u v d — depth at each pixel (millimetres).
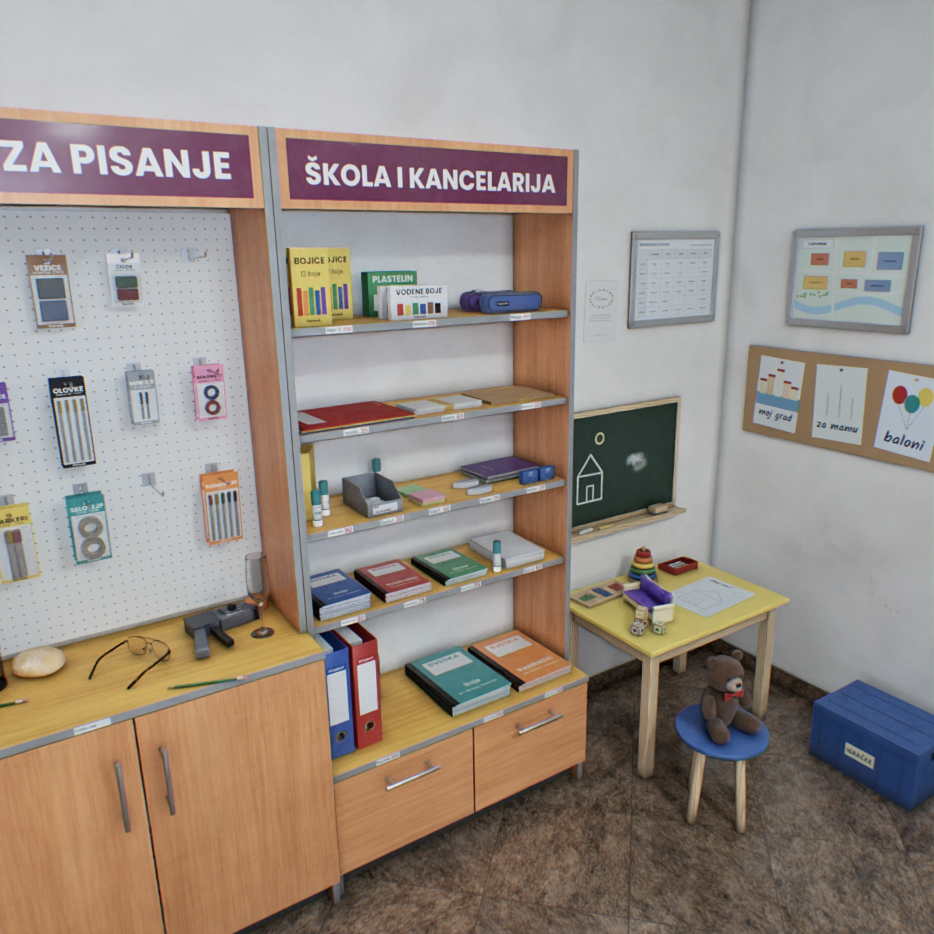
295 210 2051
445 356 2402
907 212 2460
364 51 2072
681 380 3031
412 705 2353
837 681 2942
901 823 2404
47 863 1655
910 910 2092
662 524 3154
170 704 1727
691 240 2887
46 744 1604
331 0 1998
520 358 2511
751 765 2680
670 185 2778
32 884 1648
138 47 1785
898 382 2558
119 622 2011
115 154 1543
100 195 1545
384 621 2491
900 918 2067
